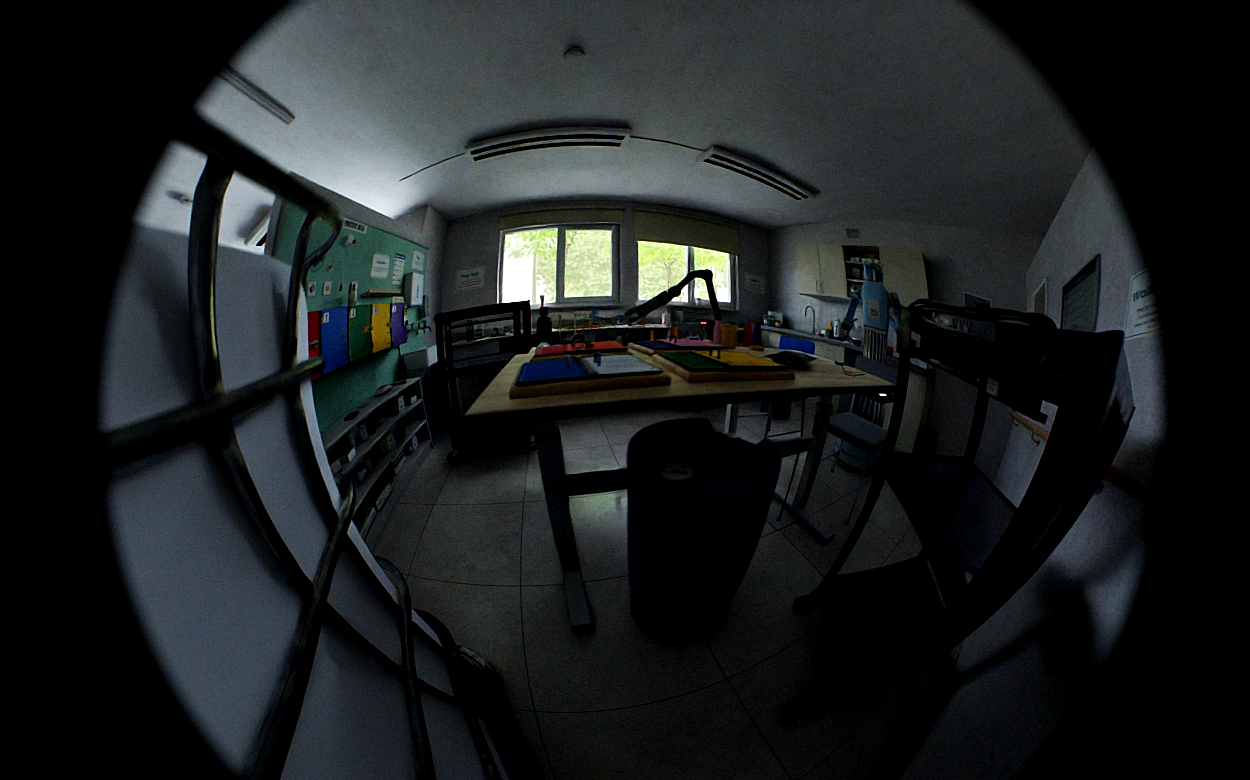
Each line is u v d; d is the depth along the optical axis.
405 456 1.652
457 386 2.635
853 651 0.317
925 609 0.238
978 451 0.617
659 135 1.251
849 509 1.230
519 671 0.535
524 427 1.957
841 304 2.484
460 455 1.769
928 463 0.403
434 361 2.070
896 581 0.471
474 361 1.885
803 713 0.217
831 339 2.249
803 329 3.274
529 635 0.702
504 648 0.617
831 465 1.728
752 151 1.238
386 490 1.144
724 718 0.353
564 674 0.563
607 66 0.355
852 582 0.592
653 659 0.644
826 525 1.160
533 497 1.518
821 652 0.485
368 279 1.029
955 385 0.966
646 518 0.568
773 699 0.370
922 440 1.343
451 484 1.553
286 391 0.085
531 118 0.816
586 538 1.236
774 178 1.563
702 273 1.480
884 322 1.225
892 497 1.195
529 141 1.105
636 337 1.567
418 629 0.258
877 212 1.195
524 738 0.246
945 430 1.150
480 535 1.171
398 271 1.473
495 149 1.058
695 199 2.681
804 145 0.827
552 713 0.388
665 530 0.539
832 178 1.114
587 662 0.625
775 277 3.589
